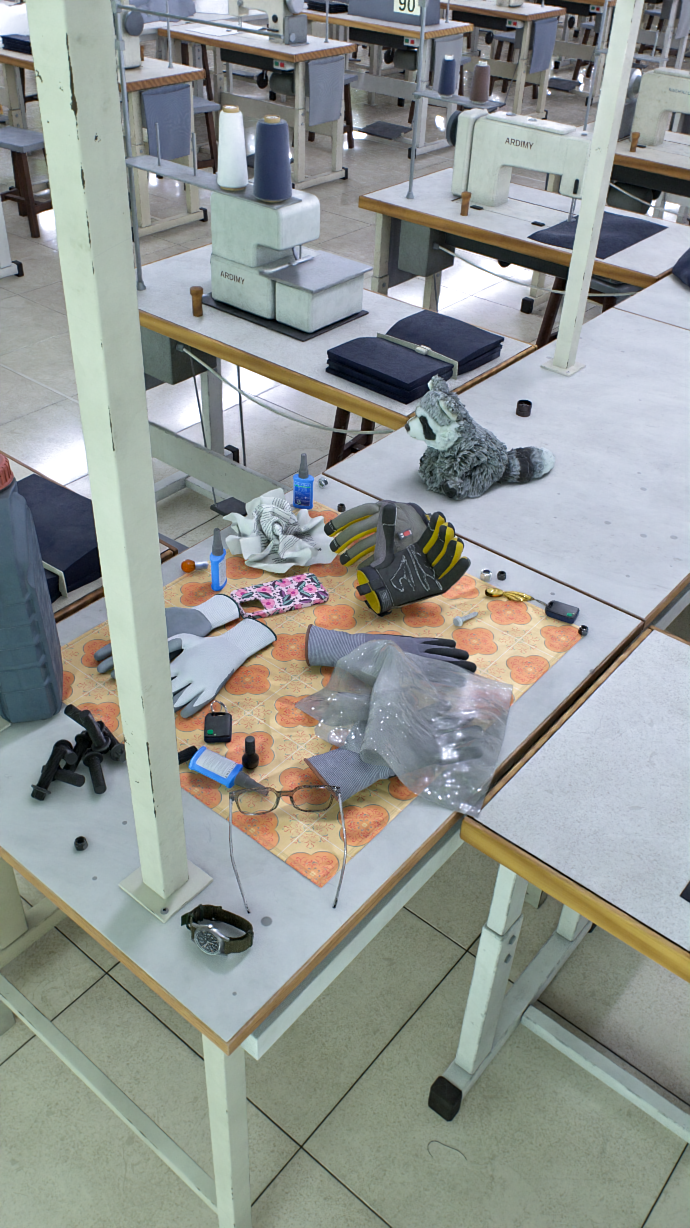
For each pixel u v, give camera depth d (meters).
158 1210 1.622
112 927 1.166
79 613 1.619
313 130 6.230
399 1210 1.635
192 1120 1.736
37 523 1.707
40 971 1.948
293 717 1.448
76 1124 1.724
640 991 1.961
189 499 3.311
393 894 1.288
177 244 5.273
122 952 1.142
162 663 0.994
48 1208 1.619
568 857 1.269
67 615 1.628
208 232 5.439
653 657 1.585
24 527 1.279
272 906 1.196
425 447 2.093
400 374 2.240
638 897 1.225
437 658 1.530
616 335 2.598
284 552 1.742
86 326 0.769
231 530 1.823
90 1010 1.889
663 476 2.034
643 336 2.599
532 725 1.454
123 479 0.845
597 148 2.119
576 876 1.247
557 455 2.087
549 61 7.480
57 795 1.319
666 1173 1.696
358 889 1.220
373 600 1.649
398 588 1.613
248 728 1.427
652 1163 1.708
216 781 1.347
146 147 5.502
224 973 1.125
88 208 0.707
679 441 2.155
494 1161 1.701
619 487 1.994
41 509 1.738
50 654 1.367
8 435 3.603
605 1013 1.922
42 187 5.851
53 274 4.865
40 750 1.381
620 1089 1.764
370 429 3.393
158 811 1.100
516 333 4.502
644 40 9.335
